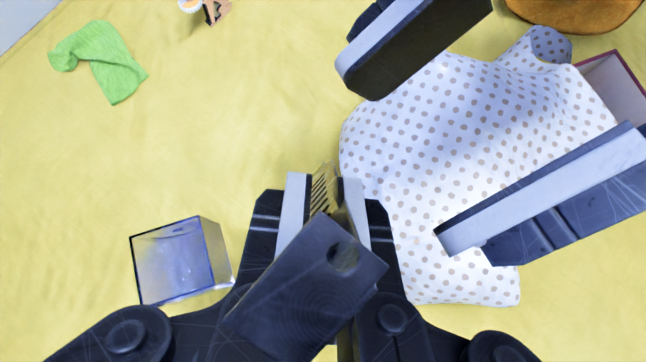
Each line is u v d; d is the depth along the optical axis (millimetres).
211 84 494
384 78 92
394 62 87
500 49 505
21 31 511
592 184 57
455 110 360
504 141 350
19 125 481
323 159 465
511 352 56
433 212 350
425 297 372
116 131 477
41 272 431
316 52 506
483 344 58
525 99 360
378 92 97
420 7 74
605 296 419
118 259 434
